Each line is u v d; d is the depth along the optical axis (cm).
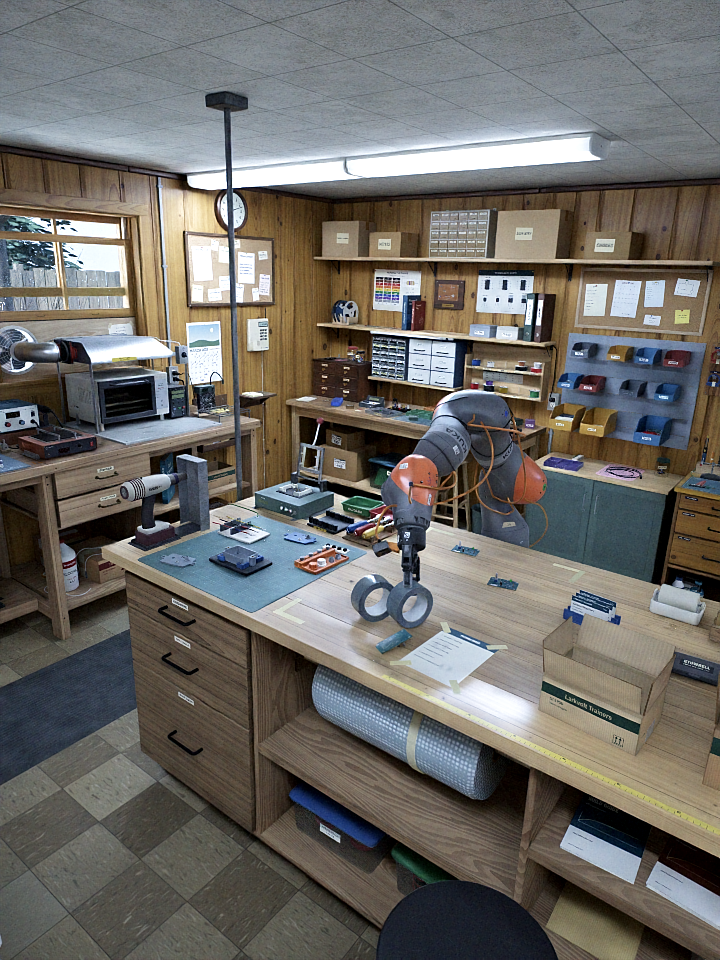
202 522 219.5
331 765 179.4
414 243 460.3
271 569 193.6
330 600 176.8
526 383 438.3
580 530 397.4
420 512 168.6
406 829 159.4
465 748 149.4
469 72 180.1
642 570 379.4
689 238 362.1
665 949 140.6
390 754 167.7
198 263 414.1
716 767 113.5
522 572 196.9
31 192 325.3
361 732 168.5
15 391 339.0
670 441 390.9
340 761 181.0
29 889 190.0
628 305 388.1
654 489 364.9
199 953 173.6
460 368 458.9
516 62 170.6
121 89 207.6
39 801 221.2
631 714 120.6
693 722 131.9
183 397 380.8
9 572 346.9
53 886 191.1
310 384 525.4
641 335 388.7
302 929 180.7
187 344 421.0
